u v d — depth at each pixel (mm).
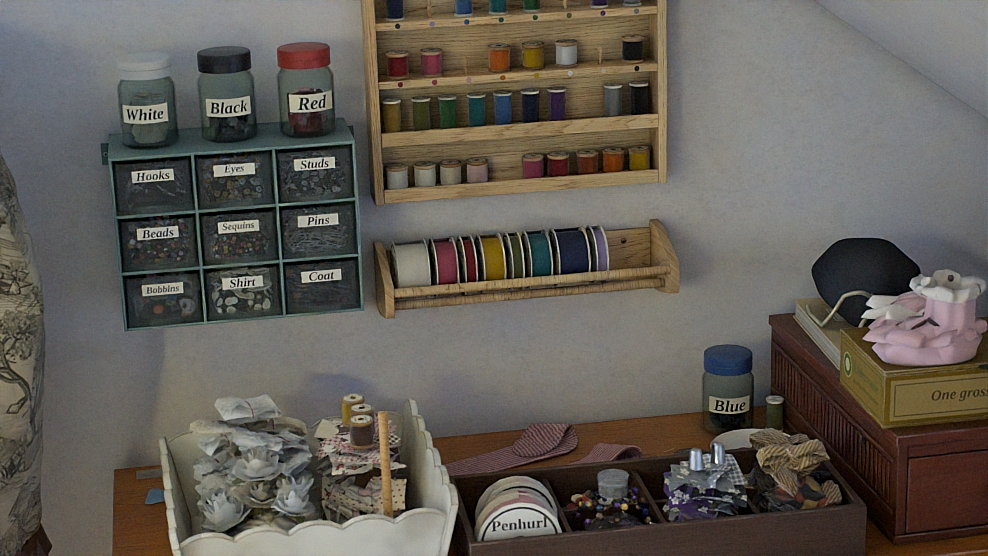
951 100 2626
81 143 2432
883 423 2233
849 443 2372
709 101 2564
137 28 2401
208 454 2235
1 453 2104
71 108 2416
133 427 2557
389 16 2417
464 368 2616
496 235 2525
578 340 2633
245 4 2416
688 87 2553
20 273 2048
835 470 2302
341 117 2478
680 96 2555
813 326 2531
